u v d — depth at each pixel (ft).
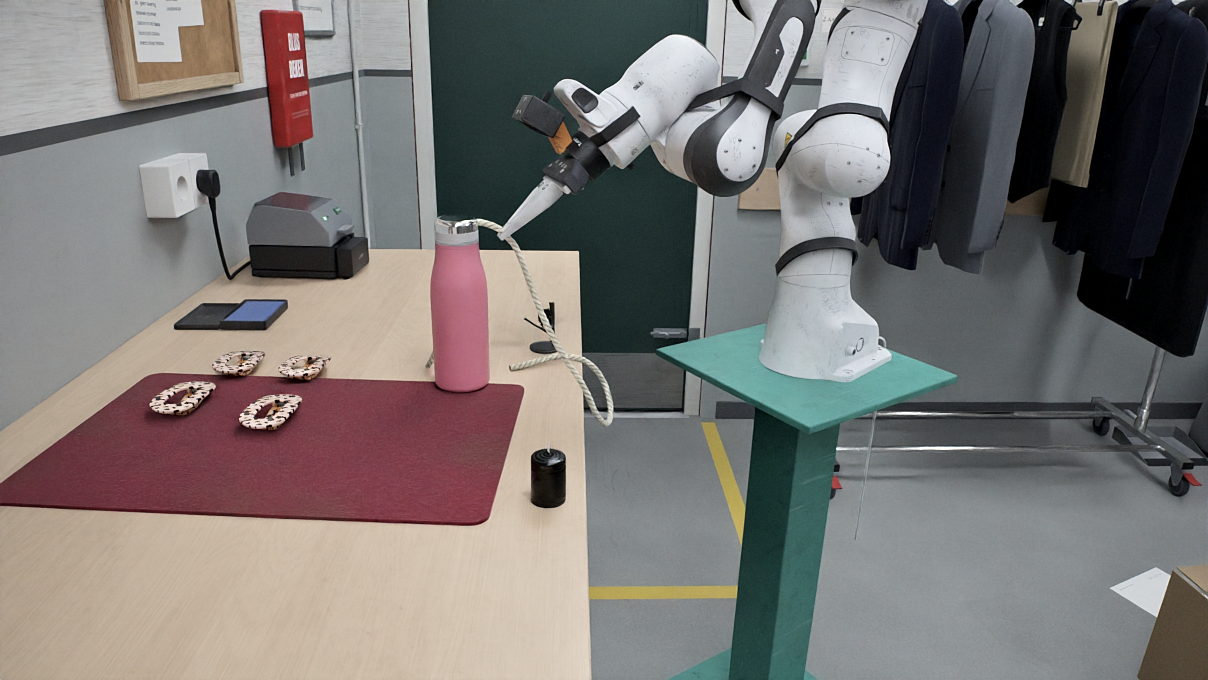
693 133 3.225
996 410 10.157
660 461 9.030
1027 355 9.952
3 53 3.048
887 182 7.960
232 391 3.416
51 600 2.157
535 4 8.507
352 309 4.489
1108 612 6.724
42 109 3.295
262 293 4.724
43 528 2.468
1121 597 6.911
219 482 2.731
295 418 3.195
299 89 6.116
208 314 4.331
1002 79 6.972
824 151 3.613
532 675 1.962
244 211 5.434
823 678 5.992
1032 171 7.605
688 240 9.450
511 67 8.718
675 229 9.400
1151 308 8.264
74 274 3.539
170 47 4.276
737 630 4.956
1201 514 8.173
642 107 3.275
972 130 7.528
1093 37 7.424
